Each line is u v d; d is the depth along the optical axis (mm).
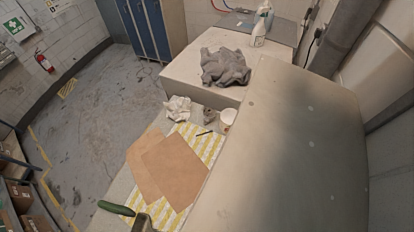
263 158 204
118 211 421
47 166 1363
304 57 953
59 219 1033
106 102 1938
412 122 120
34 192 1056
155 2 1318
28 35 1264
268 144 215
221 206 171
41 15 1359
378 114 188
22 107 1578
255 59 799
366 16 220
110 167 1419
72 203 1155
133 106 1874
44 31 1518
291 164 196
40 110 1927
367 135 216
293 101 260
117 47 2861
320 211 154
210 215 165
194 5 1640
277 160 201
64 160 1430
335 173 181
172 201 484
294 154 204
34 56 1486
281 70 310
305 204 163
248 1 1340
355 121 232
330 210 152
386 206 121
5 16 904
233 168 198
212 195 179
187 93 765
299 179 183
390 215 109
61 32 1802
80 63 2468
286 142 215
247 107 253
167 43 1832
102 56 2709
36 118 1832
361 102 260
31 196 1004
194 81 700
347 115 240
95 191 1260
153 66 2331
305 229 144
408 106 127
